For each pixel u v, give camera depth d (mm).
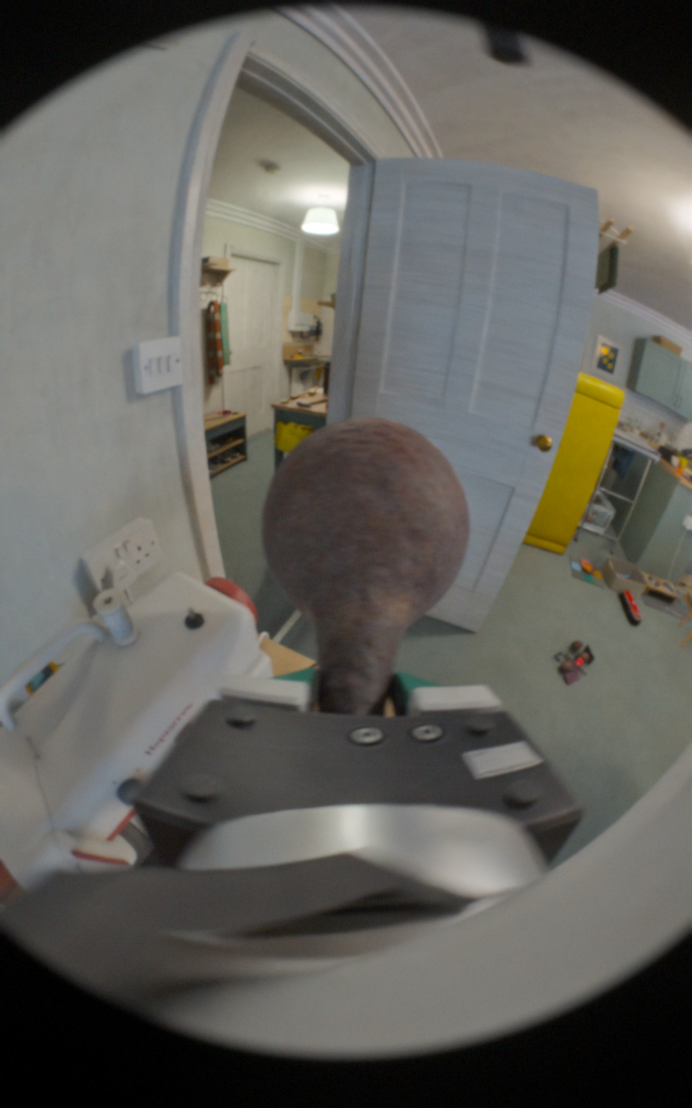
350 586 136
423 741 61
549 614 1668
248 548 1960
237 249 2141
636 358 2340
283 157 1033
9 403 239
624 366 2551
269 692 81
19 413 259
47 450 320
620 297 2092
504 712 71
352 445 156
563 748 994
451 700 80
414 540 144
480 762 52
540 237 637
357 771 51
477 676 1334
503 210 632
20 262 152
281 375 3599
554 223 581
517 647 1473
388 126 572
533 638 1521
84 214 186
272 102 290
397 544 141
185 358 478
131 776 159
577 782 847
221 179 1226
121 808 147
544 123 335
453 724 67
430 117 553
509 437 1048
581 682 1269
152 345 401
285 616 1559
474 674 1343
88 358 328
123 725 171
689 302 1193
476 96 315
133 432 457
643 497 2110
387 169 664
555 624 1603
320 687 115
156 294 379
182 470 594
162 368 434
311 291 3423
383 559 139
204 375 2555
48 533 354
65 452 350
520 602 1746
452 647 1471
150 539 526
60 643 182
